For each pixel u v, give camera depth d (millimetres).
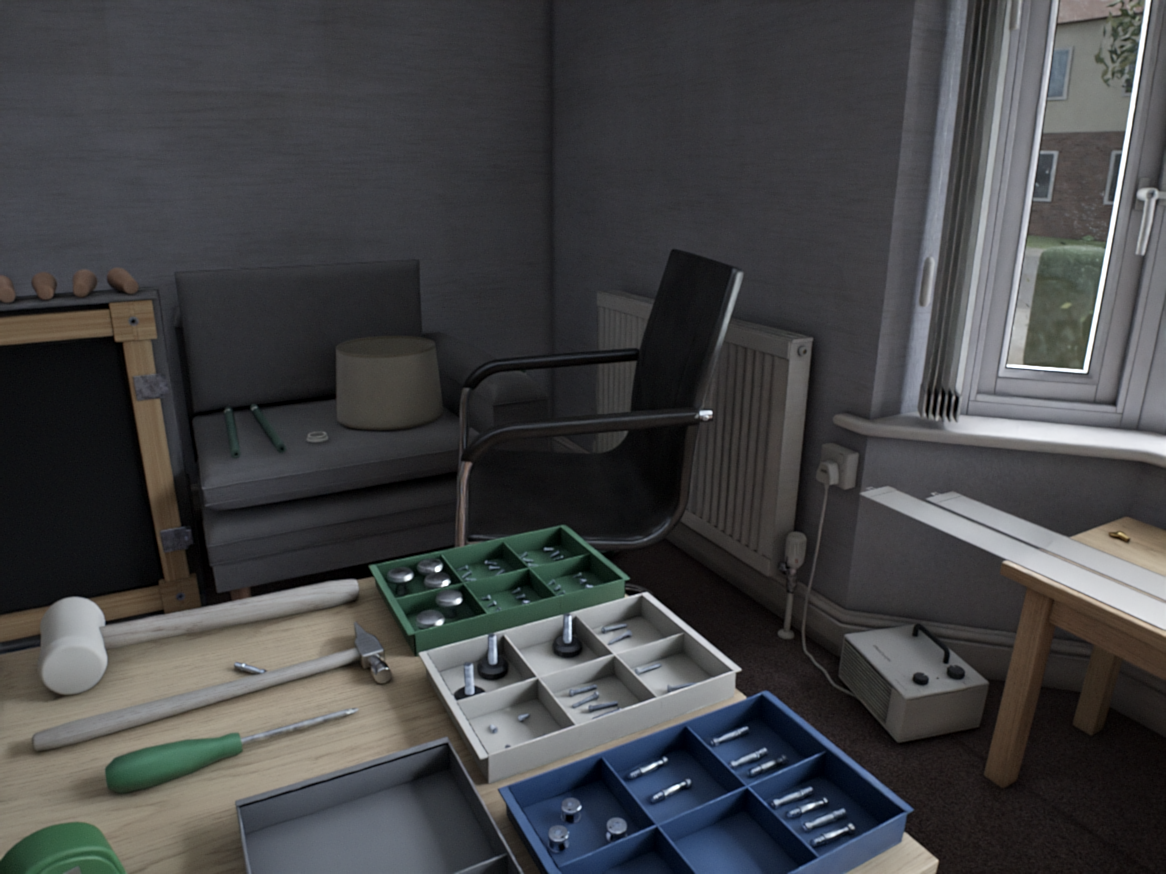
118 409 1823
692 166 2131
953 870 1262
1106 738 1566
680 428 1500
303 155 2468
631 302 2329
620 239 2520
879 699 1611
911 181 1564
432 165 2670
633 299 2333
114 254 2294
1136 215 1551
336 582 850
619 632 806
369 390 2059
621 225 2502
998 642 1743
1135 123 1513
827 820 556
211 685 713
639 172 2366
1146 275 1560
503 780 605
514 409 2107
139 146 2246
